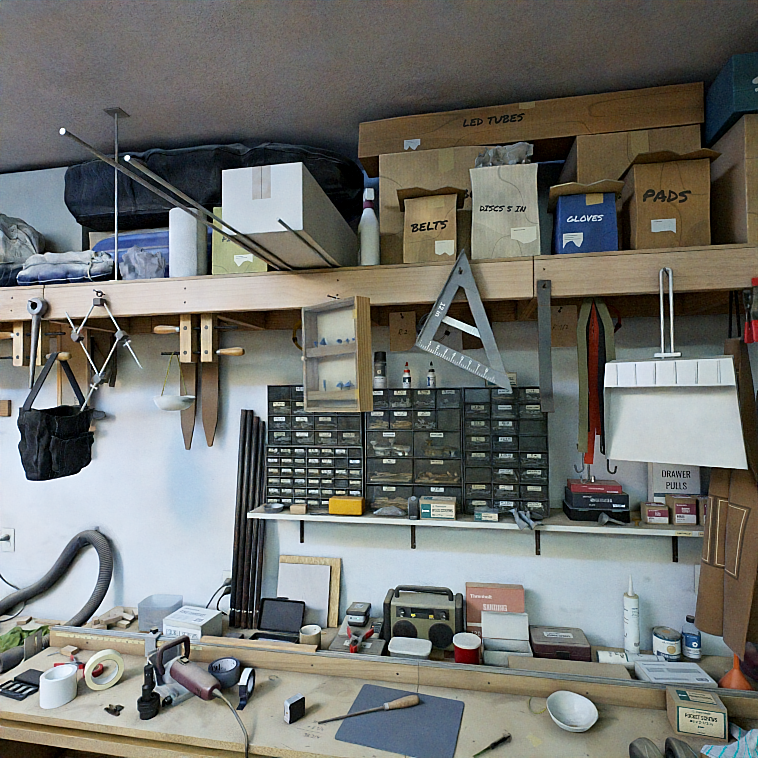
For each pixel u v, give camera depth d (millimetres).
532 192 1367
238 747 1346
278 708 1491
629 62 1413
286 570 2077
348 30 1277
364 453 1940
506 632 1792
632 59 1400
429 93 1551
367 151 1619
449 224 1413
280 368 2139
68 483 2331
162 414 2243
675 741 1215
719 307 1782
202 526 2195
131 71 1431
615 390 1357
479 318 1338
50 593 2338
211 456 2193
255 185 1175
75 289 1636
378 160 1644
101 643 1828
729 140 1350
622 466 1869
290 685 1607
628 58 1396
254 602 2141
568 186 1301
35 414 1611
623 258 1314
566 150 1588
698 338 1828
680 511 1658
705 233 1284
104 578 2176
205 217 1628
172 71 1433
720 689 1458
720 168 1397
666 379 1210
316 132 1778
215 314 1627
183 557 2210
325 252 1340
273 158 1688
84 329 2256
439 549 1994
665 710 1464
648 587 1844
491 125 1541
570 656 1700
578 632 1791
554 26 1270
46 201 1989
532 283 1357
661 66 1432
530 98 1583
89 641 1838
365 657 1646
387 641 1823
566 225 1351
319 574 2048
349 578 2063
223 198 1190
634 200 1328
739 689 1497
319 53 1363
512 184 1381
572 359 1911
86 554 2304
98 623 2000
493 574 1952
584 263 1333
